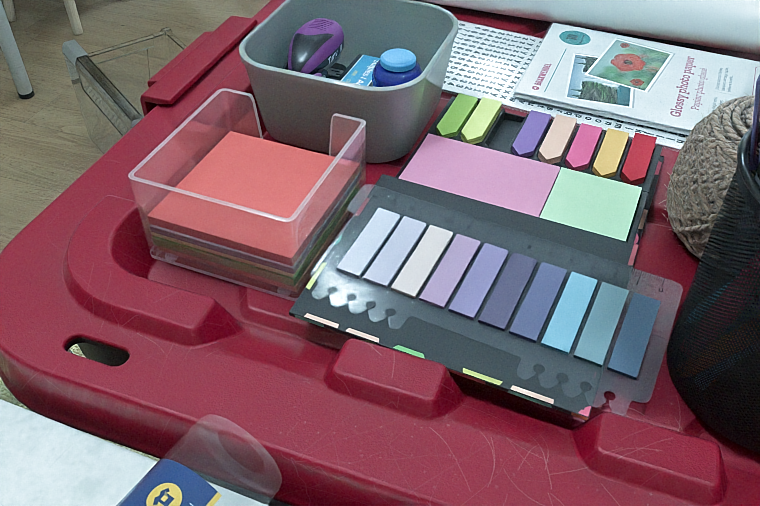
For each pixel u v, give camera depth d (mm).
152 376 298
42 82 1925
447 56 432
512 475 266
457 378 320
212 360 303
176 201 329
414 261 338
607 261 339
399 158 432
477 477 266
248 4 2260
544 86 471
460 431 279
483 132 421
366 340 312
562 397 290
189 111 438
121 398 291
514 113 462
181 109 440
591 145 413
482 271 333
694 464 261
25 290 332
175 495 238
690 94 465
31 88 1866
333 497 277
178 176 373
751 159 260
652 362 320
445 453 273
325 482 273
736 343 266
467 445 275
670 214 371
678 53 503
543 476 266
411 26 461
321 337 333
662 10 505
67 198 379
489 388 316
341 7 471
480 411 296
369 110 391
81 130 1766
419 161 401
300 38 439
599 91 467
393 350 298
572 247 345
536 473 267
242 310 345
